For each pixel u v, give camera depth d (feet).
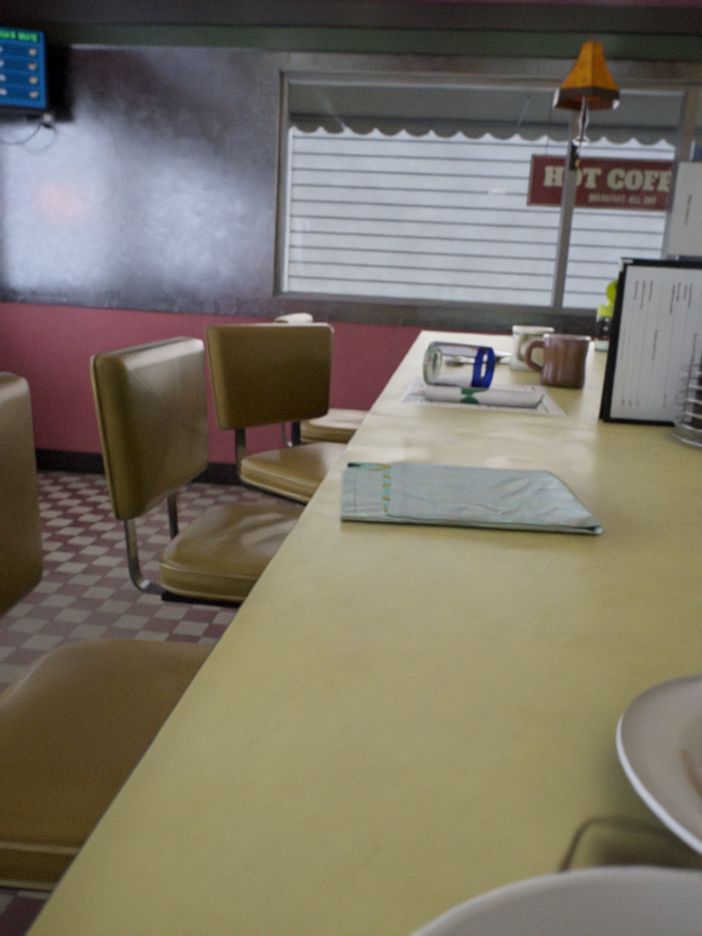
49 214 13.357
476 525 2.001
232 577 4.229
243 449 7.132
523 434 3.328
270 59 12.371
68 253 13.468
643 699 1.090
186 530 4.803
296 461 6.614
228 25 12.248
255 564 4.285
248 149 12.719
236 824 0.887
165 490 4.566
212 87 12.572
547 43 11.751
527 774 1.007
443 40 11.916
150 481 4.333
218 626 8.457
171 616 8.636
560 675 1.270
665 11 11.422
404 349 13.134
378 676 1.235
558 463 2.812
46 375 14.015
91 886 0.786
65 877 0.796
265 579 1.602
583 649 1.366
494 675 1.258
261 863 0.830
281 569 1.660
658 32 11.497
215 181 12.897
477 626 1.436
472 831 0.896
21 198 13.354
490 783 0.985
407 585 1.611
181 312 13.432
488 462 2.767
